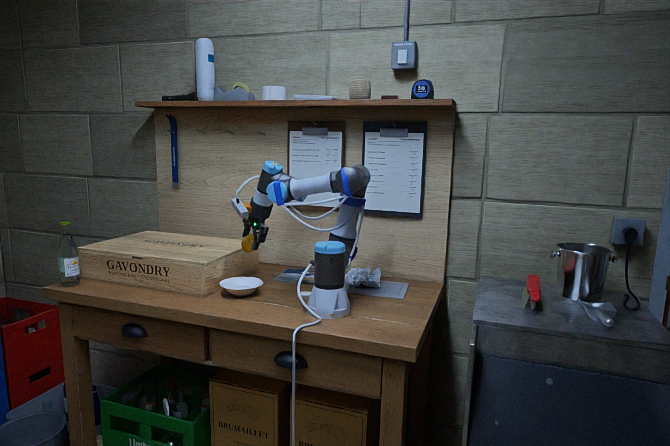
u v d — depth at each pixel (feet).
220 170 6.304
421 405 5.648
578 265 4.405
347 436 4.704
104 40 6.680
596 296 4.450
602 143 4.842
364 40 5.474
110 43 6.668
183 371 6.244
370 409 4.708
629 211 4.864
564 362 3.773
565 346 3.751
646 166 4.745
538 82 4.945
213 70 5.910
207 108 6.218
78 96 6.995
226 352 4.523
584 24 4.724
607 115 4.798
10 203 7.836
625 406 3.538
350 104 5.202
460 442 5.886
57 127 7.227
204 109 6.234
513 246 5.296
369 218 5.722
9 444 5.900
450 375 5.787
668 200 4.689
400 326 4.223
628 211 4.866
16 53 7.258
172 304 4.651
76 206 7.360
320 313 4.369
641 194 4.799
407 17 5.220
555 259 5.173
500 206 5.271
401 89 5.424
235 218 6.349
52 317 7.589
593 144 4.870
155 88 6.525
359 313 4.521
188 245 5.595
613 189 4.875
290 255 6.163
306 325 4.151
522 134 5.080
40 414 6.118
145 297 4.837
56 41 6.963
